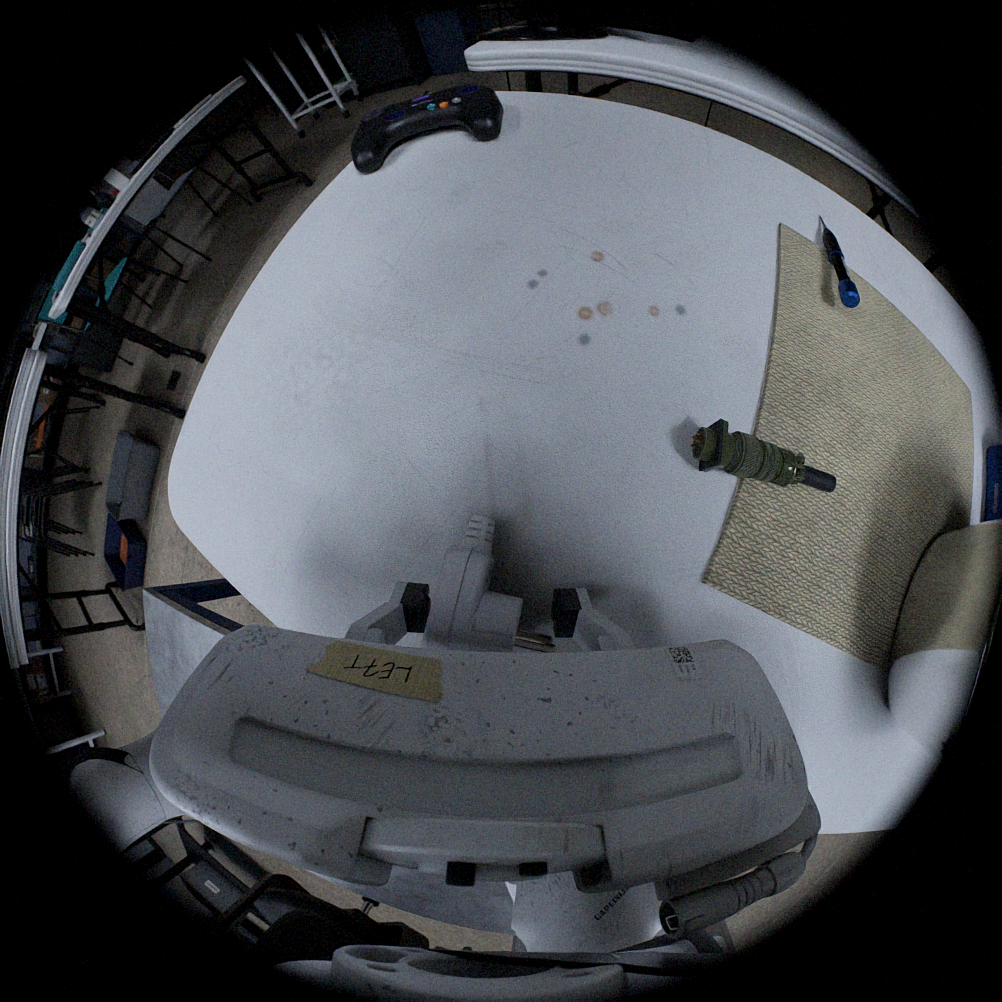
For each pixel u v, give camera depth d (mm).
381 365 187
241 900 260
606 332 165
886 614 117
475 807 57
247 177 952
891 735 103
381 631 115
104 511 1221
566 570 161
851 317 131
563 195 176
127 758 163
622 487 159
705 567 149
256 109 1735
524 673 93
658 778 61
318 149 1133
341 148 1085
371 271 196
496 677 91
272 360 205
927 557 101
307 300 205
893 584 117
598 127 177
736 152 153
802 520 136
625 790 59
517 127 191
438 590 136
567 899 157
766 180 148
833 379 134
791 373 141
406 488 178
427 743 70
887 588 118
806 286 139
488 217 184
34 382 349
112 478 981
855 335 130
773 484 141
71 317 1459
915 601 99
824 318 136
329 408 191
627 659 97
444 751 69
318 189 1056
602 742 71
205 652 311
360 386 188
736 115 721
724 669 88
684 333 158
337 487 186
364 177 213
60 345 1458
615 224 169
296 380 199
